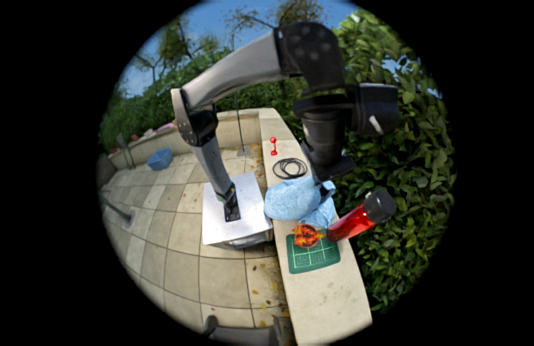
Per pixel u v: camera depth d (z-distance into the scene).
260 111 1.363
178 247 0.526
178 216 0.736
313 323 0.080
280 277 0.506
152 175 1.061
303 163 0.565
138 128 1.046
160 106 1.059
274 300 0.370
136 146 0.994
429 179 0.128
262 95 1.611
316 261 0.231
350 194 0.468
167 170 1.176
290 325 0.208
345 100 0.089
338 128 0.104
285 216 0.324
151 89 0.753
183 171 1.189
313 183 0.257
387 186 0.343
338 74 0.062
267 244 0.693
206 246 0.608
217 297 0.327
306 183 0.285
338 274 0.191
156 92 0.836
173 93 0.101
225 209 0.419
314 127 0.113
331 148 0.130
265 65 0.075
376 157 0.328
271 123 0.994
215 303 0.284
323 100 0.102
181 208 0.805
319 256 0.242
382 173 0.302
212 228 0.356
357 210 0.179
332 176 0.152
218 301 0.304
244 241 0.577
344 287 0.153
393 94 0.053
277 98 1.588
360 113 0.083
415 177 0.166
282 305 0.338
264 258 0.610
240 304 0.322
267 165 0.541
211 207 0.426
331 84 0.071
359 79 0.295
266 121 1.036
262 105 1.771
